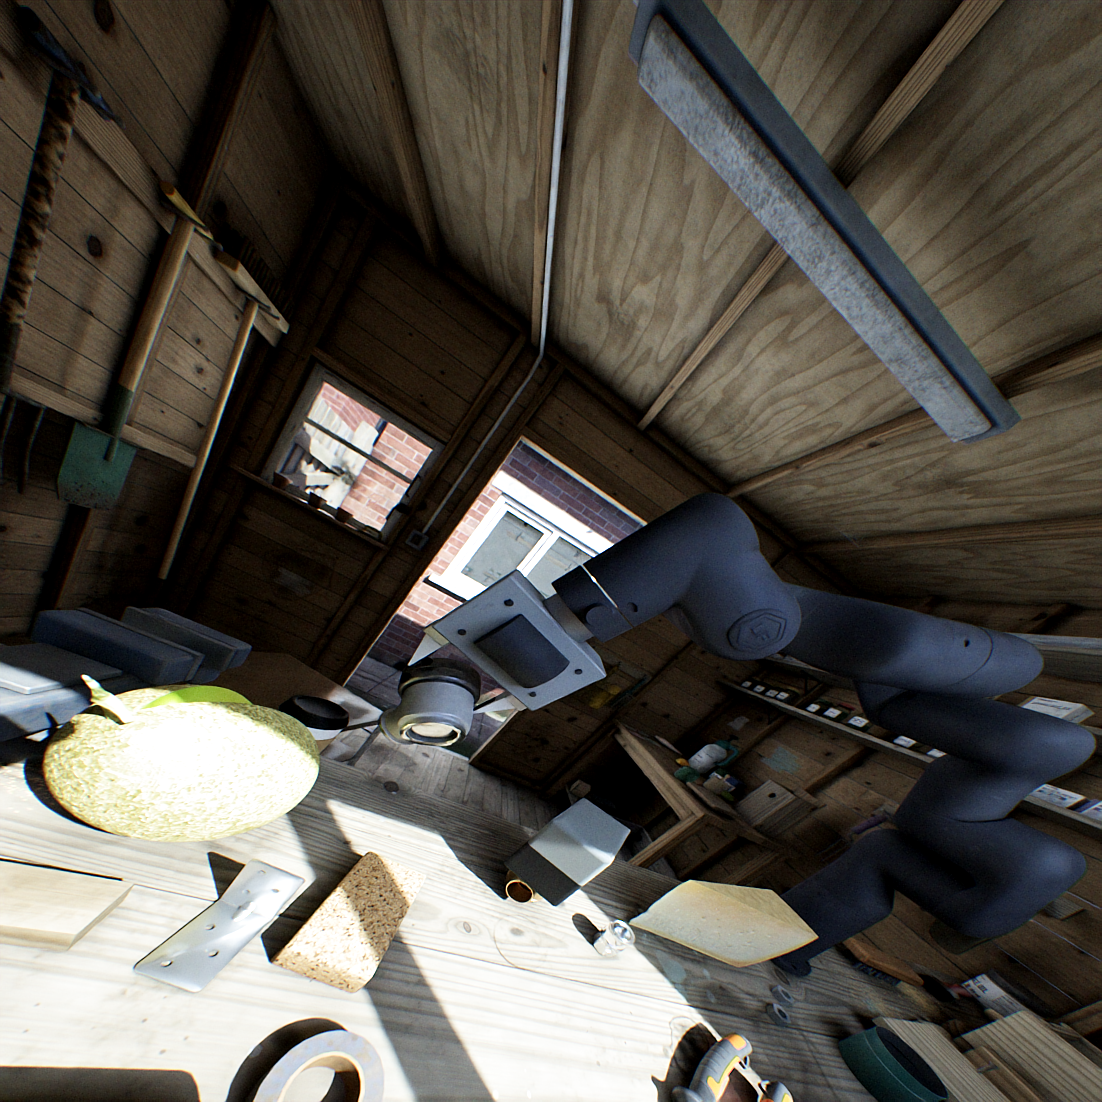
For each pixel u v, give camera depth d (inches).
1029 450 34.51
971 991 33.22
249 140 40.13
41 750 11.35
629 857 75.01
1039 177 20.64
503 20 26.51
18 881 8.17
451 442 63.28
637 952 17.09
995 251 24.10
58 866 9.44
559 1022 12.19
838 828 56.07
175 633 15.32
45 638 12.22
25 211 29.45
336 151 45.82
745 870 59.34
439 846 16.96
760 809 57.06
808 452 50.24
